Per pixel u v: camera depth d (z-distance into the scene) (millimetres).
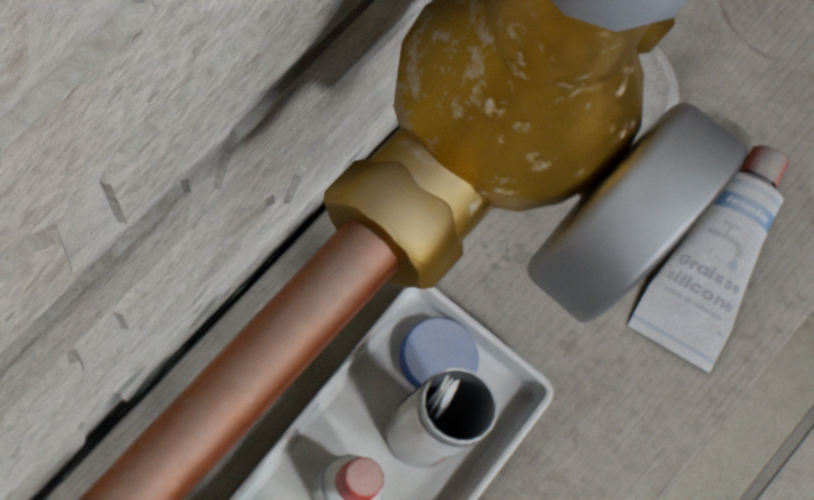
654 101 636
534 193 332
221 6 284
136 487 316
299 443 614
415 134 343
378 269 338
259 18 330
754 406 926
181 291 528
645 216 320
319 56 410
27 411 447
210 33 291
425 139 340
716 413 617
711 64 688
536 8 290
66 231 333
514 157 325
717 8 700
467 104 325
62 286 355
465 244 653
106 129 282
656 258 319
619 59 299
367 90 528
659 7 267
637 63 328
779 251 647
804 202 656
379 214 334
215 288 606
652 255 319
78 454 646
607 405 620
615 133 326
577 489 605
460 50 325
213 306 629
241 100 369
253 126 407
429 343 618
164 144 336
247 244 574
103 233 366
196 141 362
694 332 628
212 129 367
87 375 511
